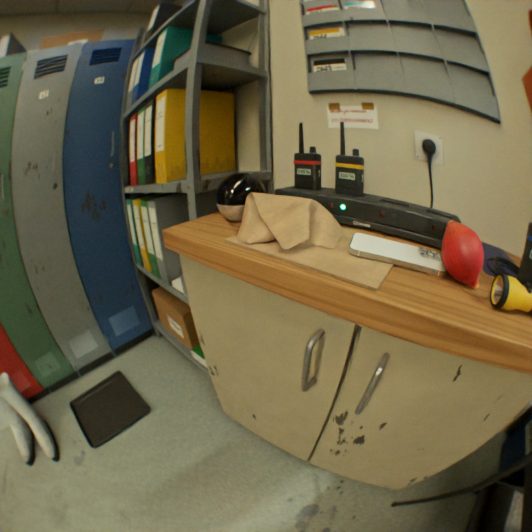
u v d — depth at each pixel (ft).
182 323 3.200
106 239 2.938
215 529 0.920
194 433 2.385
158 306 3.689
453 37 0.520
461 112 1.012
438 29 0.564
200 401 2.934
